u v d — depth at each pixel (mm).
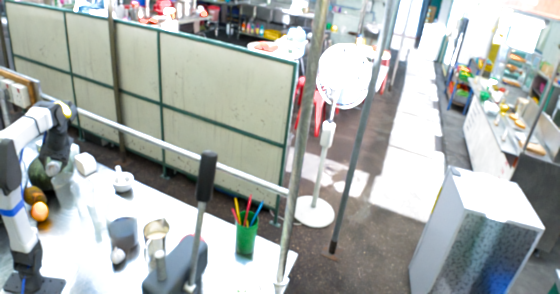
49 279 984
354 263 2482
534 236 1653
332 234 2722
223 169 1052
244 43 8142
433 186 3581
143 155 3080
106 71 2883
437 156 4228
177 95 2644
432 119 5377
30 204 1244
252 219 1306
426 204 3269
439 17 9951
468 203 1738
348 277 2360
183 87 2589
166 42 2494
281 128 2362
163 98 2718
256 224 1240
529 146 2528
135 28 2567
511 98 3890
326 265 2430
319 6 740
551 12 2351
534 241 1664
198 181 592
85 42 2863
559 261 2742
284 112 2304
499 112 3288
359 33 7852
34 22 3075
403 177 3659
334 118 4835
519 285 2456
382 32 1799
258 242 1349
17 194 828
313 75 809
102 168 1627
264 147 2486
